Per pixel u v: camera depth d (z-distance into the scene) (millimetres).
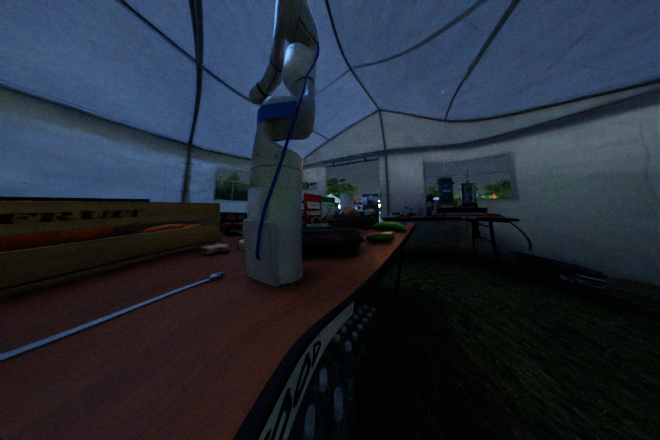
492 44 1457
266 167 199
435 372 630
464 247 2145
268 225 188
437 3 1289
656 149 1650
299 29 345
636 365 912
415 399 551
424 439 508
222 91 1799
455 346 733
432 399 569
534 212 1827
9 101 1694
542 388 694
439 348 710
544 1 1290
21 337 141
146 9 1372
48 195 1715
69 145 1784
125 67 1597
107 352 110
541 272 1464
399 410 535
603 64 1607
